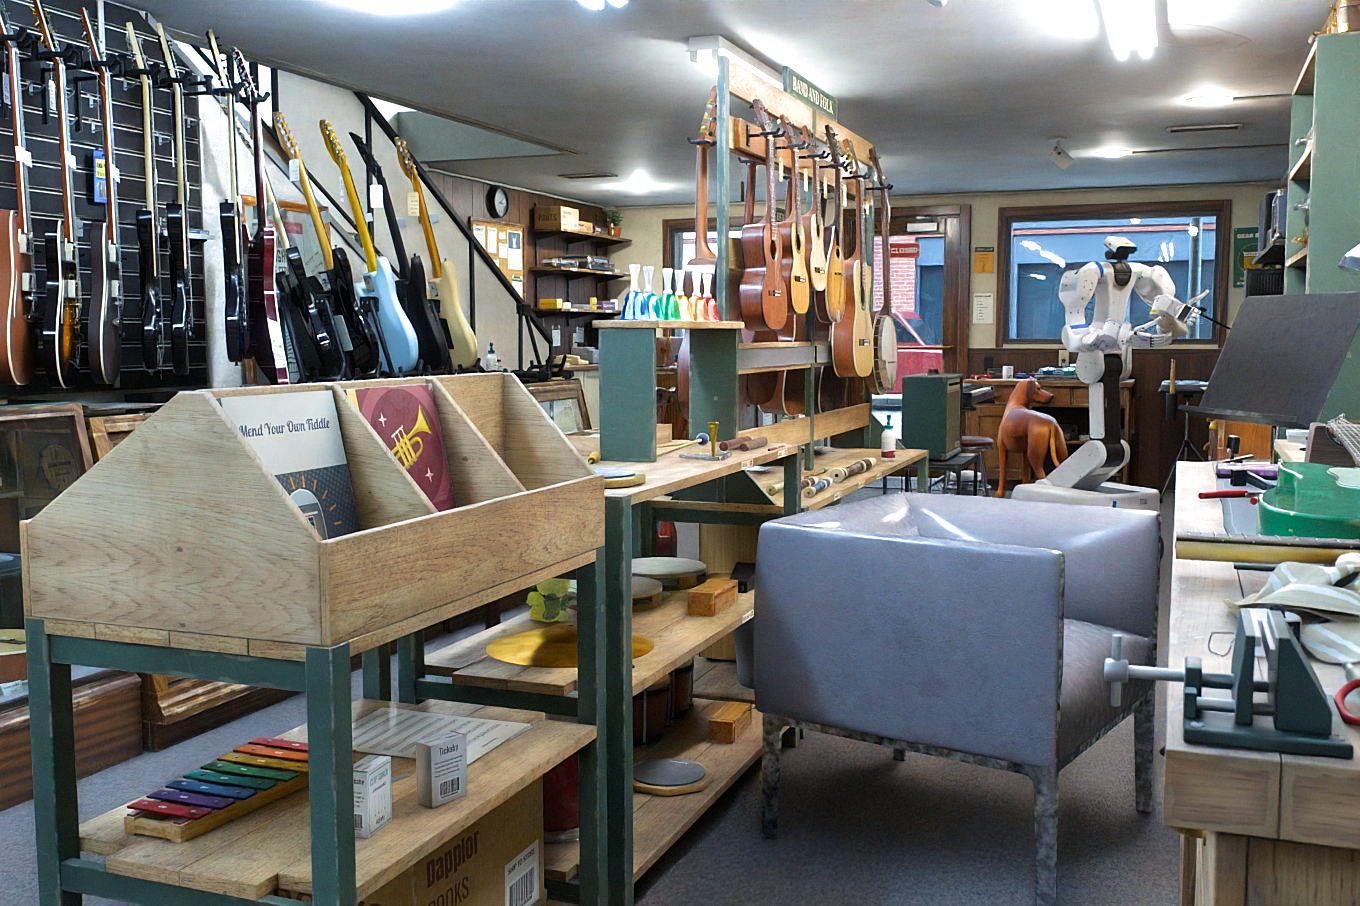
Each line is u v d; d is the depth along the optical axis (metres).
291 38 4.541
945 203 9.689
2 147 3.654
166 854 1.733
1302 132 4.449
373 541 1.638
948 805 3.106
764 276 3.593
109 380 3.588
